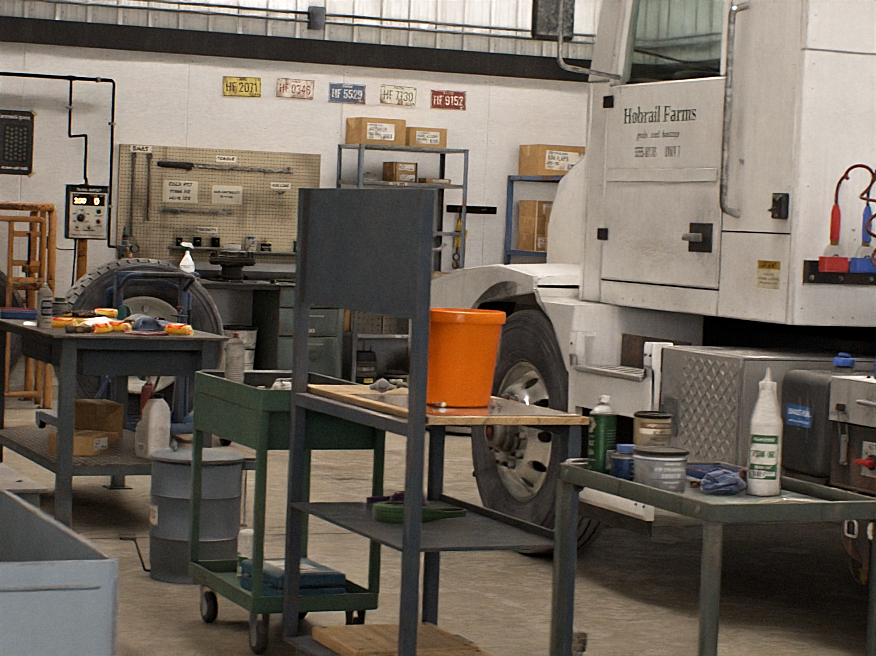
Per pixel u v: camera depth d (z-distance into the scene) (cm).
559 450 888.8
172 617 751.5
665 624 776.5
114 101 1568.3
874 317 768.3
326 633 669.8
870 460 696.7
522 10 1698.0
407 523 591.6
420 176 1672.9
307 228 675.1
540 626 762.8
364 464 1236.4
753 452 510.0
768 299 769.6
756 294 777.0
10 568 288.2
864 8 758.5
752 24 782.7
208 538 818.3
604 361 874.2
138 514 998.9
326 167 1642.0
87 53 1564.2
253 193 1617.7
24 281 1476.2
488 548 605.5
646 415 525.5
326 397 664.0
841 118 757.6
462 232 1635.2
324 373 1580.6
